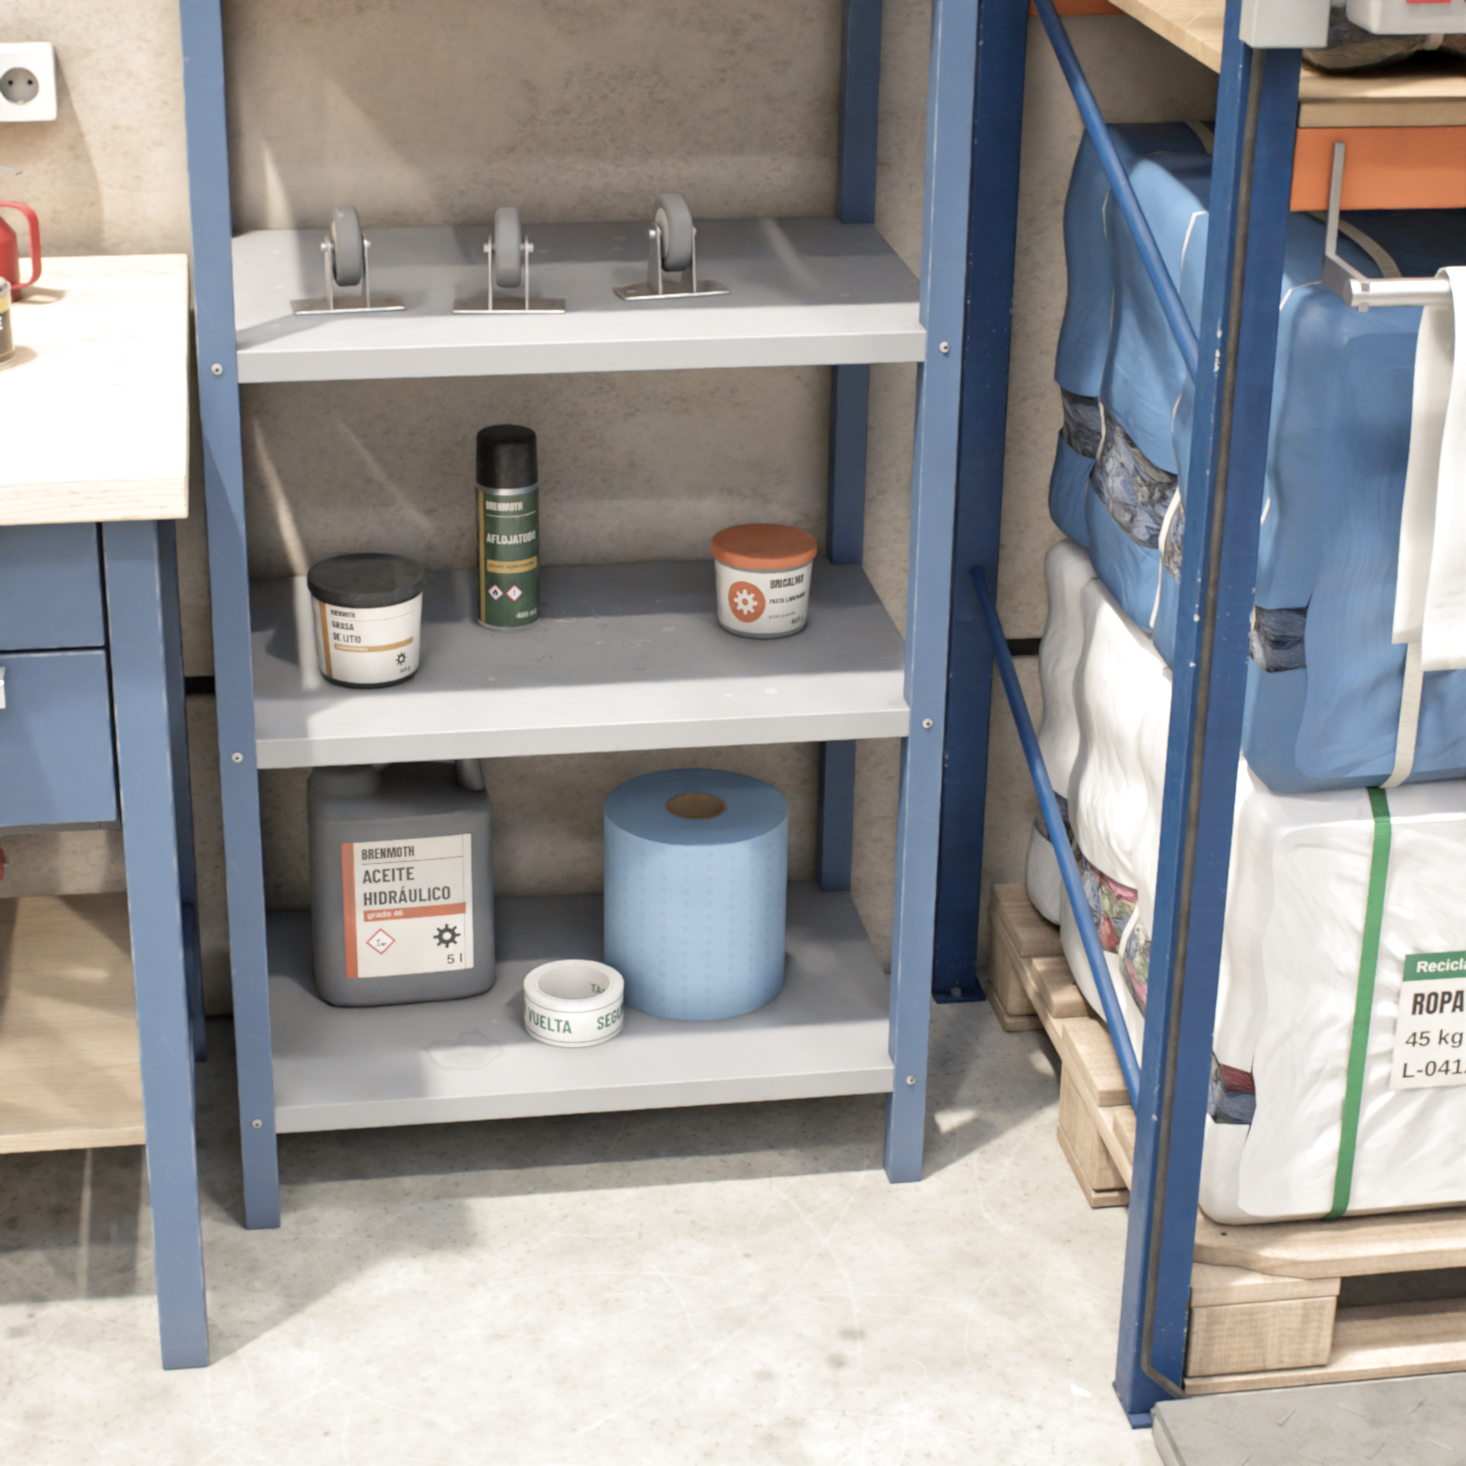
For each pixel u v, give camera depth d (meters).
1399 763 2.629
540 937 3.363
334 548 3.267
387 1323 2.922
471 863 3.166
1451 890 2.703
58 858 3.358
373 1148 3.215
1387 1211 2.855
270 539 3.251
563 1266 3.018
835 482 3.282
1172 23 2.631
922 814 3.001
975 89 3.127
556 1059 3.116
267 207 3.109
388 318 2.812
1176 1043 2.619
